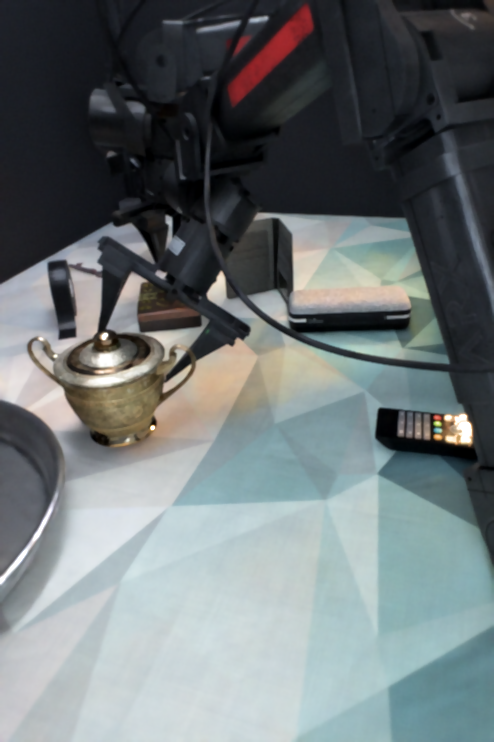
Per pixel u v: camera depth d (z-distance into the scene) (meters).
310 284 0.942
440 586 0.432
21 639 0.414
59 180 1.136
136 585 0.449
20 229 1.053
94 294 0.959
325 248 1.086
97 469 0.572
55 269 0.837
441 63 0.293
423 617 0.410
